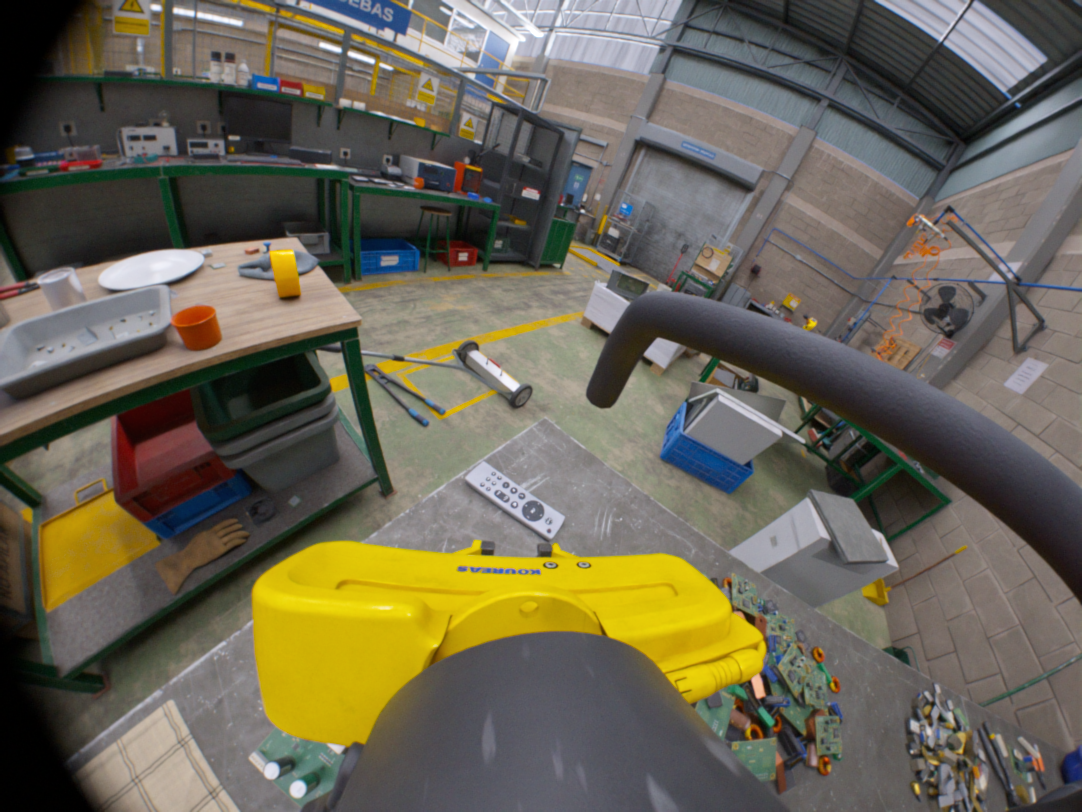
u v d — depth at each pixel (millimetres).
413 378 1472
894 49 2588
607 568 136
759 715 226
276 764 67
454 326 2020
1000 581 903
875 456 2644
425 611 66
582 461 452
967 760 162
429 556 112
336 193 1710
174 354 248
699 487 1805
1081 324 911
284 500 631
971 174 2711
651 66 5136
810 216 5240
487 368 1657
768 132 4875
